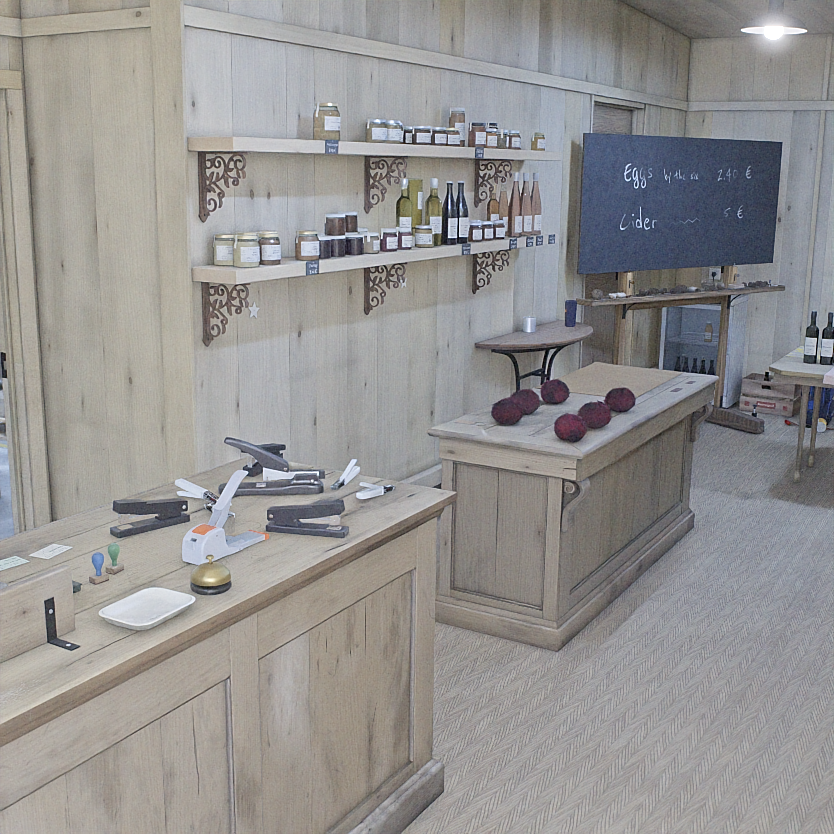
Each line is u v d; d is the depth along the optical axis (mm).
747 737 3512
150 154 3847
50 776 1873
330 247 4270
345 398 4837
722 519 5721
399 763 3008
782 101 8063
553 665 4013
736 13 7253
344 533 2596
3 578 2314
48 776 1869
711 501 6031
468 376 5837
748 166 7480
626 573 4727
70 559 2436
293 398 4504
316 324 4576
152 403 4075
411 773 3052
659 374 5370
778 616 4477
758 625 4386
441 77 5195
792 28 6009
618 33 7051
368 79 4673
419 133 4779
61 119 4038
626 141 6764
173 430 4019
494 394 6140
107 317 4111
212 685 2230
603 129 7237
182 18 3647
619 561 4701
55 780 1899
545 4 6068
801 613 4510
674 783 3243
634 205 6913
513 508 4144
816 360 6235
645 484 4913
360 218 4758
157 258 3923
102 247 4055
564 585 4162
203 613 2151
